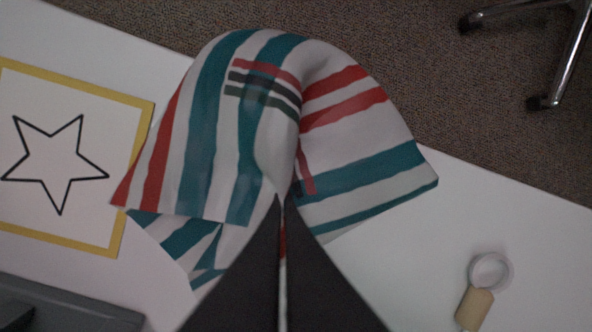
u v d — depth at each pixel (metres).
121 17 0.827
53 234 0.175
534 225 0.192
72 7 0.818
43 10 0.162
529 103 0.892
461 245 0.191
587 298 0.201
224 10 0.839
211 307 0.061
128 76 0.168
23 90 0.164
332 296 0.065
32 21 0.162
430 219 0.188
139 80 0.169
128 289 0.184
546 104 0.830
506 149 0.932
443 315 0.197
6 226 0.173
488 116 0.916
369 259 0.189
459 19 0.852
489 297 0.180
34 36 0.163
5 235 0.176
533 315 0.201
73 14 0.163
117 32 0.165
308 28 0.856
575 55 0.770
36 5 0.161
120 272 0.182
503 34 0.886
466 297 0.190
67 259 0.180
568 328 0.203
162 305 0.186
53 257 0.179
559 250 0.195
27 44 0.163
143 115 0.169
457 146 0.923
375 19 0.862
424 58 0.884
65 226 0.175
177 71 0.169
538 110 0.878
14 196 0.171
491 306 0.198
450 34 0.879
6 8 0.161
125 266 0.182
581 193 0.963
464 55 0.888
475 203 0.188
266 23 0.849
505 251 0.194
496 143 0.928
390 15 0.863
